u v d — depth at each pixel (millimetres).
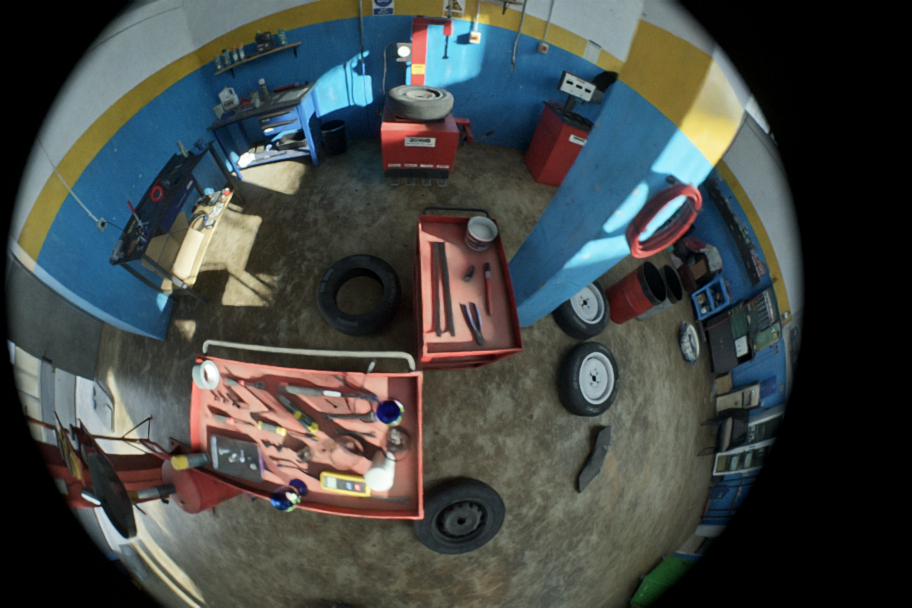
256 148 2340
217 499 677
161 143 1148
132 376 1292
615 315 1604
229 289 1745
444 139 1766
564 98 1812
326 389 740
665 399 1281
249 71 1493
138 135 825
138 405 1179
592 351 1391
